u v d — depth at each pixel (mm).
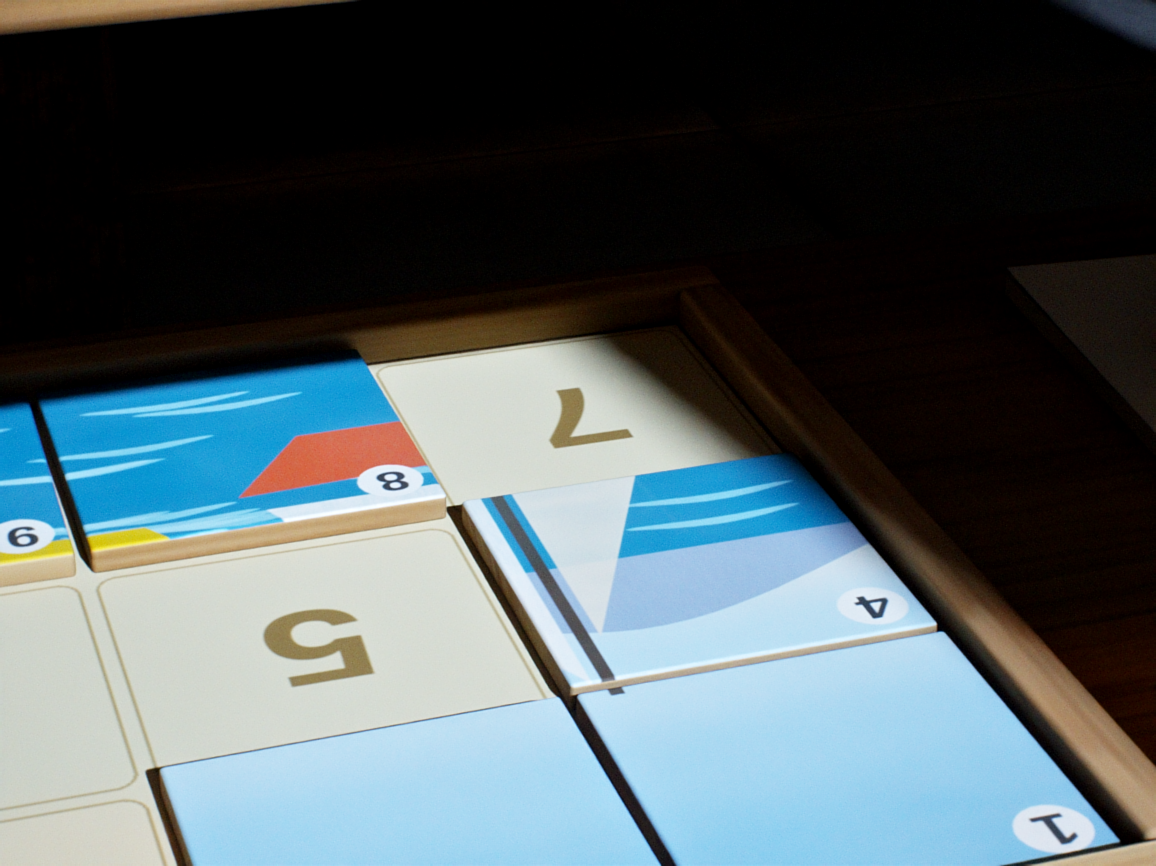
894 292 697
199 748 500
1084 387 649
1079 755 484
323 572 557
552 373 640
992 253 719
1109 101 1298
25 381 617
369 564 560
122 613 542
